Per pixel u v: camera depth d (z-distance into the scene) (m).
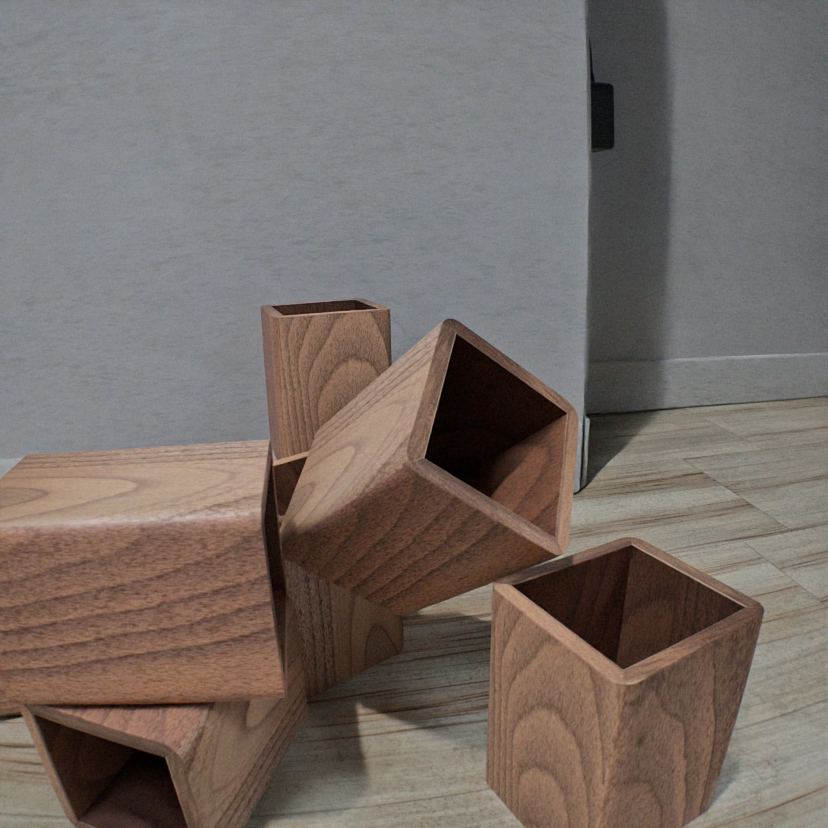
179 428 0.540
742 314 0.874
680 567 0.262
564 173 0.541
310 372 0.436
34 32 0.431
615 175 0.791
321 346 0.435
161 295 0.509
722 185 0.819
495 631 0.257
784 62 0.786
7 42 0.428
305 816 0.264
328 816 0.264
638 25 0.743
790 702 0.317
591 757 0.208
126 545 0.202
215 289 0.516
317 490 0.292
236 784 0.245
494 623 0.257
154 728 0.212
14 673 0.207
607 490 0.623
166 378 0.527
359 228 0.524
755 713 0.313
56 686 0.211
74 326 0.502
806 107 0.810
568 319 0.576
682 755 0.224
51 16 0.430
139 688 0.217
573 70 0.518
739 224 0.838
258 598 0.215
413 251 0.537
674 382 0.874
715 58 0.770
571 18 0.505
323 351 0.436
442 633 0.408
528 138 0.528
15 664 0.206
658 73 0.764
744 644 0.223
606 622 0.290
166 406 0.533
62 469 0.242
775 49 0.779
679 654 0.206
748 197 0.830
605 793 0.208
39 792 0.259
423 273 0.543
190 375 0.530
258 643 0.220
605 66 0.751
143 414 0.531
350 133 0.503
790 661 0.352
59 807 0.252
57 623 0.205
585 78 0.521
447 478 0.237
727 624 0.220
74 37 0.439
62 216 0.477
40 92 0.446
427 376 0.254
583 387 0.595
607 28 0.738
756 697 0.325
